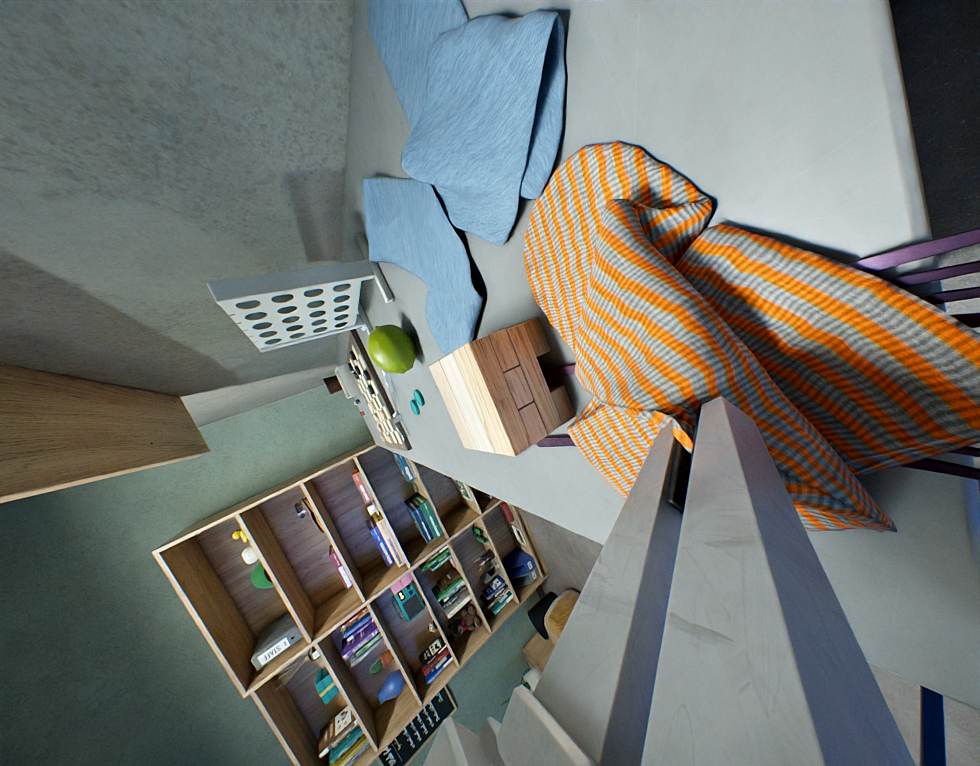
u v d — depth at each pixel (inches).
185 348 25.75
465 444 8.99
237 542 67.71
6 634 51.34
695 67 3.58
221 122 10.16
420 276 11.80
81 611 55.78
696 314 3.46
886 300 2.86
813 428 3.45
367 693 78.40
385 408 28.58
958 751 31.32
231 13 7.81
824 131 3.04
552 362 7.73
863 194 3.00
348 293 16.17
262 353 35.14
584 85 4.60
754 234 3.60
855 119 2.87
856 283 3.01
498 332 6.75
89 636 55.98
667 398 3.41
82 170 9.89
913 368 2.76
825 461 3.16
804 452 3.16
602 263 4.19
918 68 18.96
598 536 9.24
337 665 70.26
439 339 12.77
